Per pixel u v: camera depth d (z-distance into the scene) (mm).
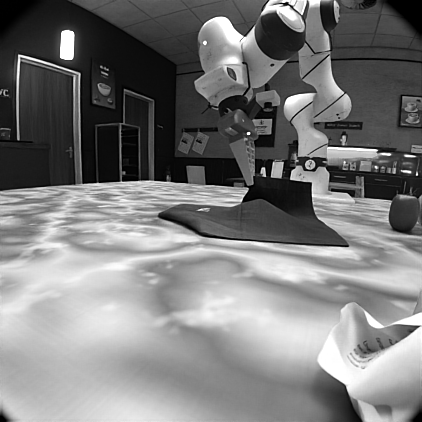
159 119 4867
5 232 324
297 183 519
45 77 2792
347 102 828
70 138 3284
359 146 3831
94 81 3333
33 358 114
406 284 214
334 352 89
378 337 126
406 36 2975
